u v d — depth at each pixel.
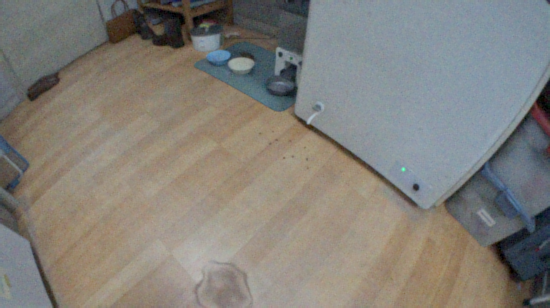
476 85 0.305
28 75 1.151
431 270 0.576
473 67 0.288
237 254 0.648
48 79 1.243
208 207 0.724
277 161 0.805
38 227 0.693
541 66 0.128
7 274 0.394
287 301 0.576
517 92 0.218
